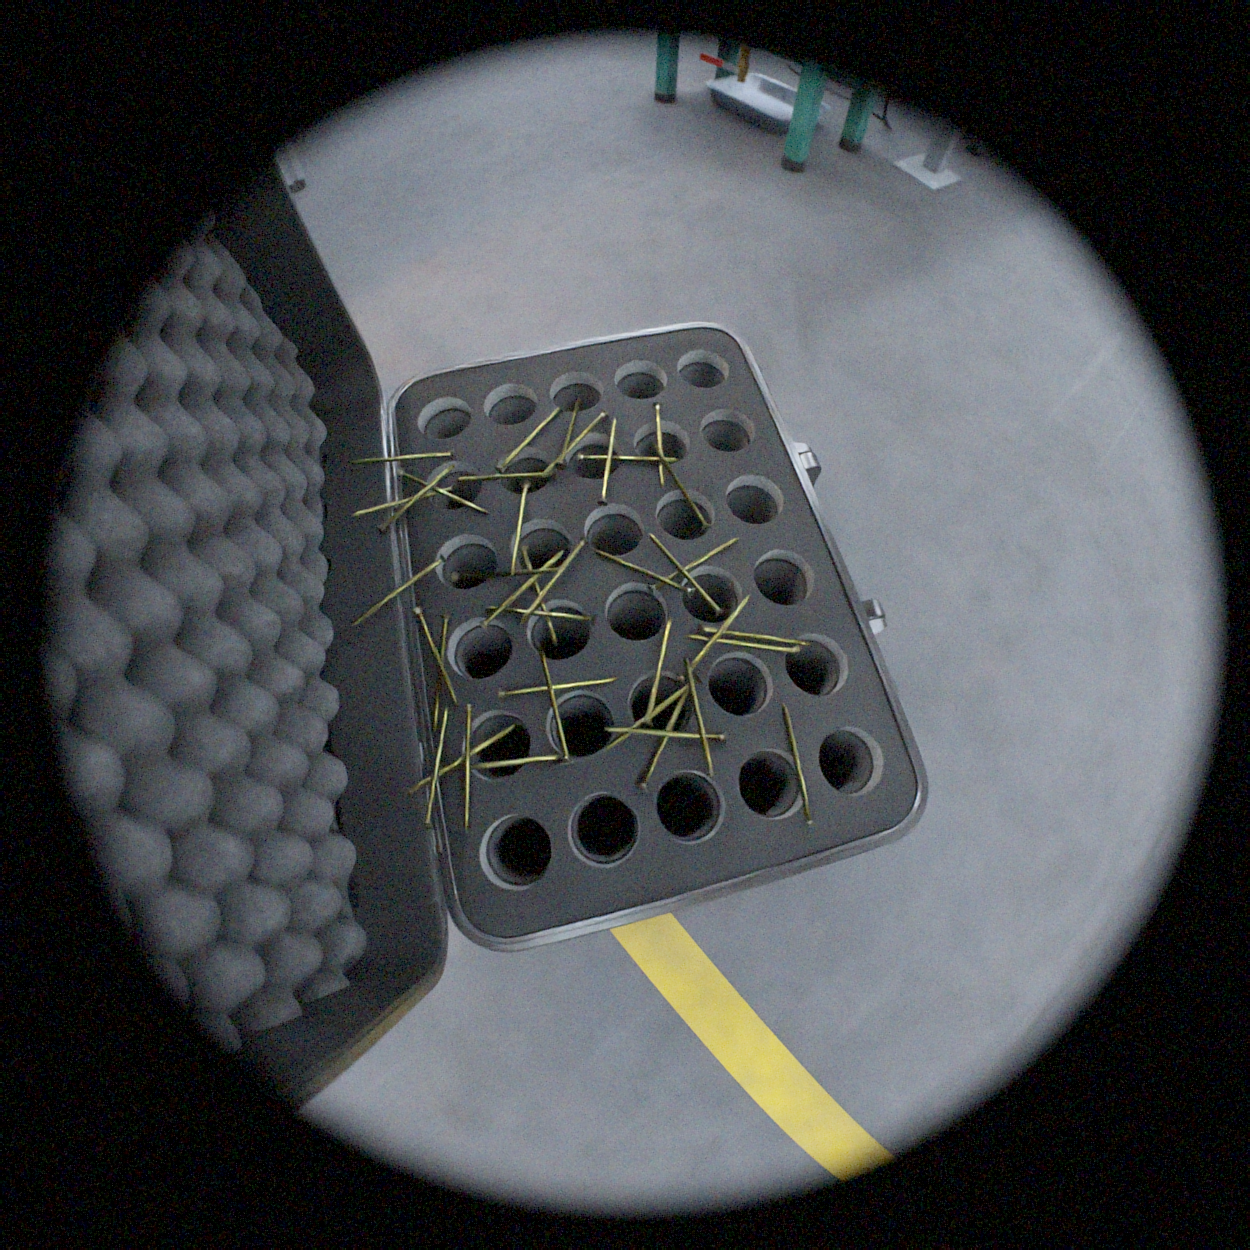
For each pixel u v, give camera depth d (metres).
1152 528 0.588
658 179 0.782
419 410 0.437
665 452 0.474
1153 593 0.557
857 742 0.374
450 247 0.716
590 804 0.441
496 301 0.677
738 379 0.454
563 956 0.431
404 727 0.338
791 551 0.400
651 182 0.778
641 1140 0.381
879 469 0.599
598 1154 0.376
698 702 0.360
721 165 0.802
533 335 0.656
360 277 0.696
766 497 0.436
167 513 0.212
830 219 0.759
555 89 0.904
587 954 0.432
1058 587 0.555
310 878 0.270
